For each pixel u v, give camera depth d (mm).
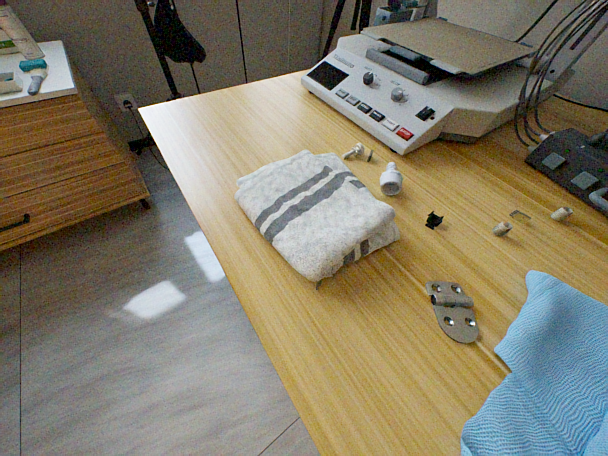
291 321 221
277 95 490
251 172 343
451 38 469
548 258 281
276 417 741
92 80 1151
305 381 193
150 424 714
